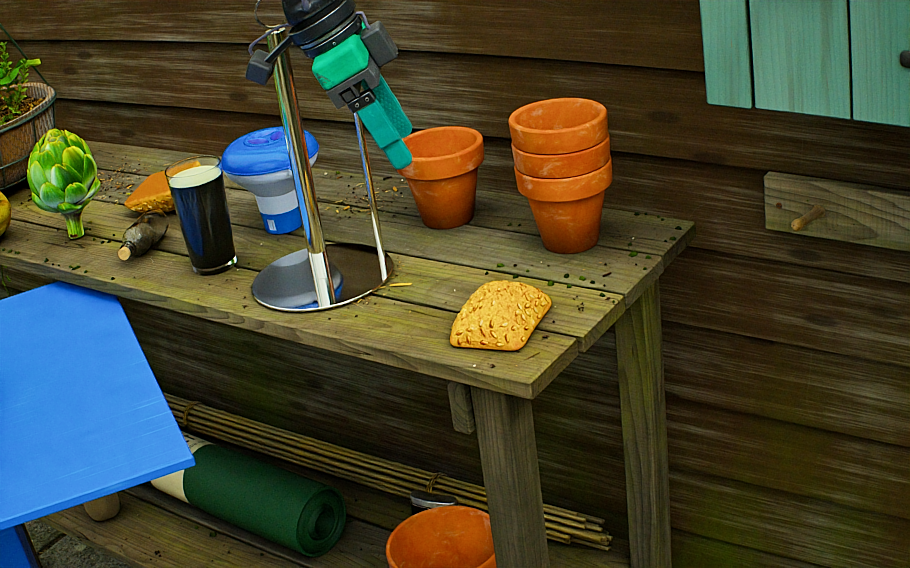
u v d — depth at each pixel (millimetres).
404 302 1342
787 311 1460
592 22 1438
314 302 1349
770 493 1609
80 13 1987
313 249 1384
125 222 1663
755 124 1374
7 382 1361
